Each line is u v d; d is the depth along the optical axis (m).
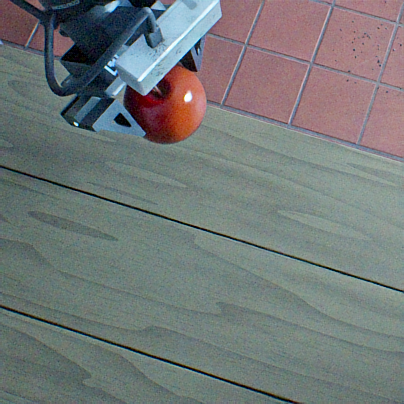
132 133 0.723
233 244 0.816
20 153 0.848
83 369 0.770
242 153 0.852
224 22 1.882
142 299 0.795
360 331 0.787
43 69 0.883
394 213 0.831
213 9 0.627
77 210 0.827
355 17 1.893
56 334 0.782
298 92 1.821
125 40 0.570
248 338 0.783
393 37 1.877
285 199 0.834
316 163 0.849
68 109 0.718
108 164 0.845
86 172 0.841
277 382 0.769
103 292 0.797
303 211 0.830
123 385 0.766
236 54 1.853
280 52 1.856
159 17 0.616
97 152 0.850
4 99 0.870
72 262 0.807
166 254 0.812
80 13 0.662
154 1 0.707
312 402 0.763
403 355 0.780
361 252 0.816
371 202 0.835
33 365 0.771
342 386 0.768
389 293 0.801
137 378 0.768
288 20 1.887
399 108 1.811
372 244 0.819
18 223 0.821
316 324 0.789
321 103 1.812
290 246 0.817
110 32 0.663
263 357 0.777
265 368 0.773
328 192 0.838
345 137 1.783
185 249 0.814
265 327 0.787
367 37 1.874
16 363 0.771
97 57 0.688
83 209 0.827
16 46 1.853
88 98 0.710
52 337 0.781
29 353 0.775
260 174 0.844
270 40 1.867
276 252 0.818
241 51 1.856
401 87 1.829
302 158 0.851
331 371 0.773
